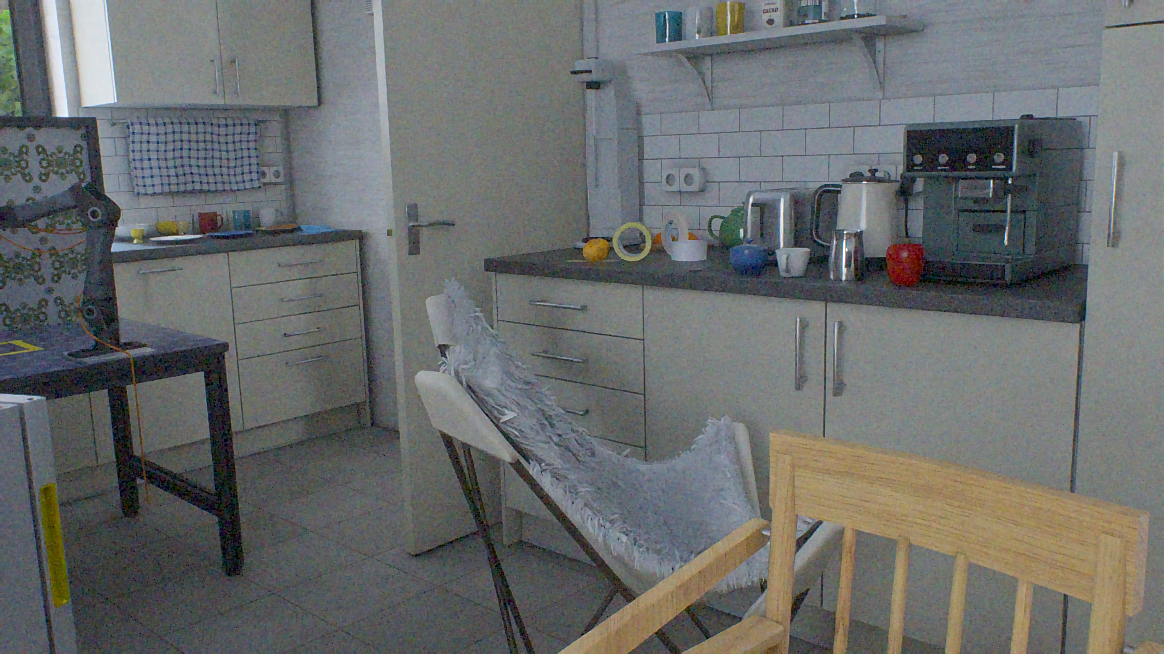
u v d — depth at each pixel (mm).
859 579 2222
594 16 3262
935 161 2081
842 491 948
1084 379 1831
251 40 4132
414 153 2850
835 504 956
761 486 2370
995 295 1912
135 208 4185
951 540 876
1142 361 1760
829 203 2564
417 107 2842
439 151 2917
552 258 2854
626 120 3093
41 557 1542
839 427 2201
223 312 3901
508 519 3062
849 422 2182
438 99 2895
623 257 2717
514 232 3173
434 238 2934
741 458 2211
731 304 2353
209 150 4325
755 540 1011
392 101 2777
